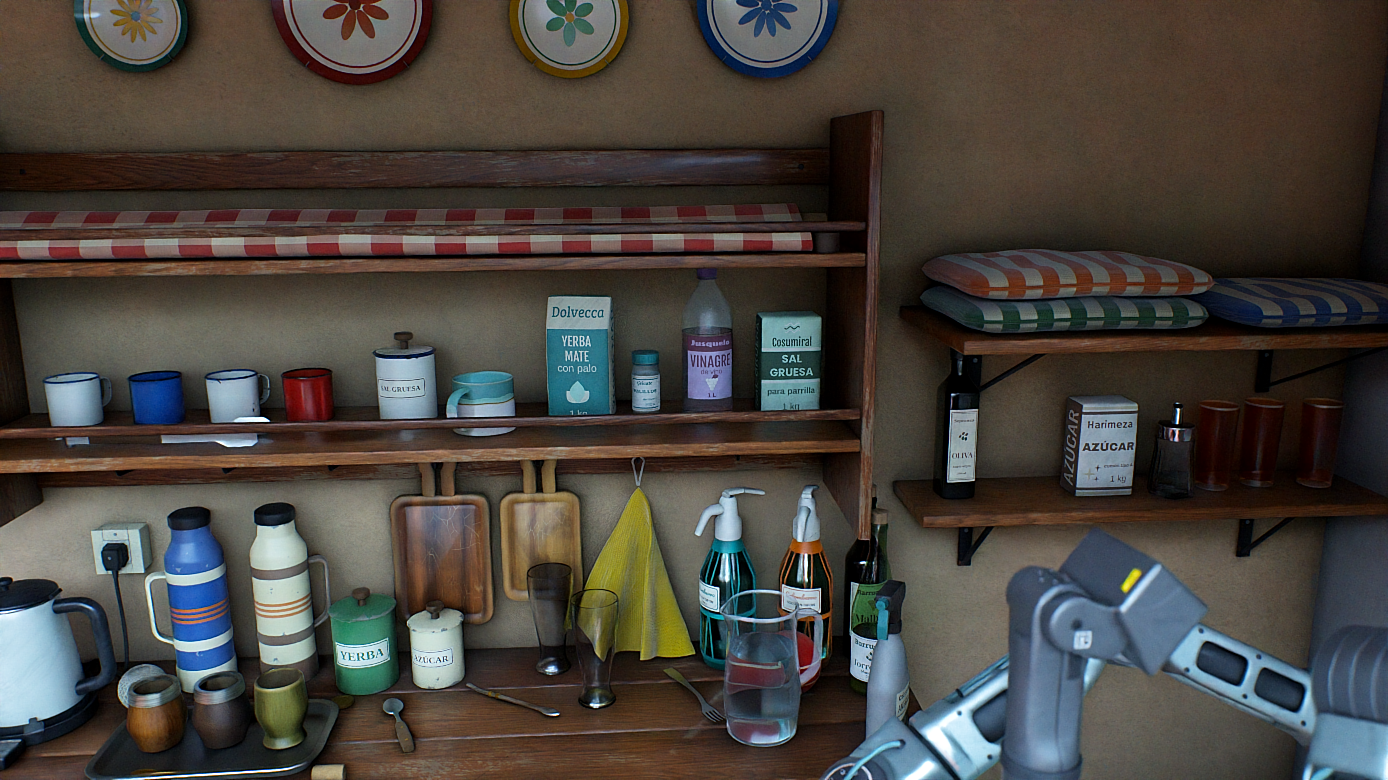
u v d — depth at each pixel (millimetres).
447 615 1782
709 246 1484
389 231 1451
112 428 1485
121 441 1536
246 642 1877
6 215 1519
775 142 1749
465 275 1762
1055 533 1938
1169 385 1891
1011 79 1753
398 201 1728
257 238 1441
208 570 1714
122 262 1435
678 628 1868
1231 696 1124
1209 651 1142
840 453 1715
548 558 1832
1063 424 1893
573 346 1646
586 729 1629
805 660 1682
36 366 1746
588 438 1577
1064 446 1827
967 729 1120
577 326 1645
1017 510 1724
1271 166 1816
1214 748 2062
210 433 1496
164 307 1740
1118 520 1724
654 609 1832
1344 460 1917
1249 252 1847
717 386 1675
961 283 1541
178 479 1786
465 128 1711
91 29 1625
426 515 1801
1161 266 1534
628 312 1795
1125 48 1755
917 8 1718
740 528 1791
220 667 1752
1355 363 1882
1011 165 1785
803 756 1552
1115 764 2054
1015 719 855
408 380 1653
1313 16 1765
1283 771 2084
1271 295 1613
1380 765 753
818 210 1779
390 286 1758
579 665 1834
